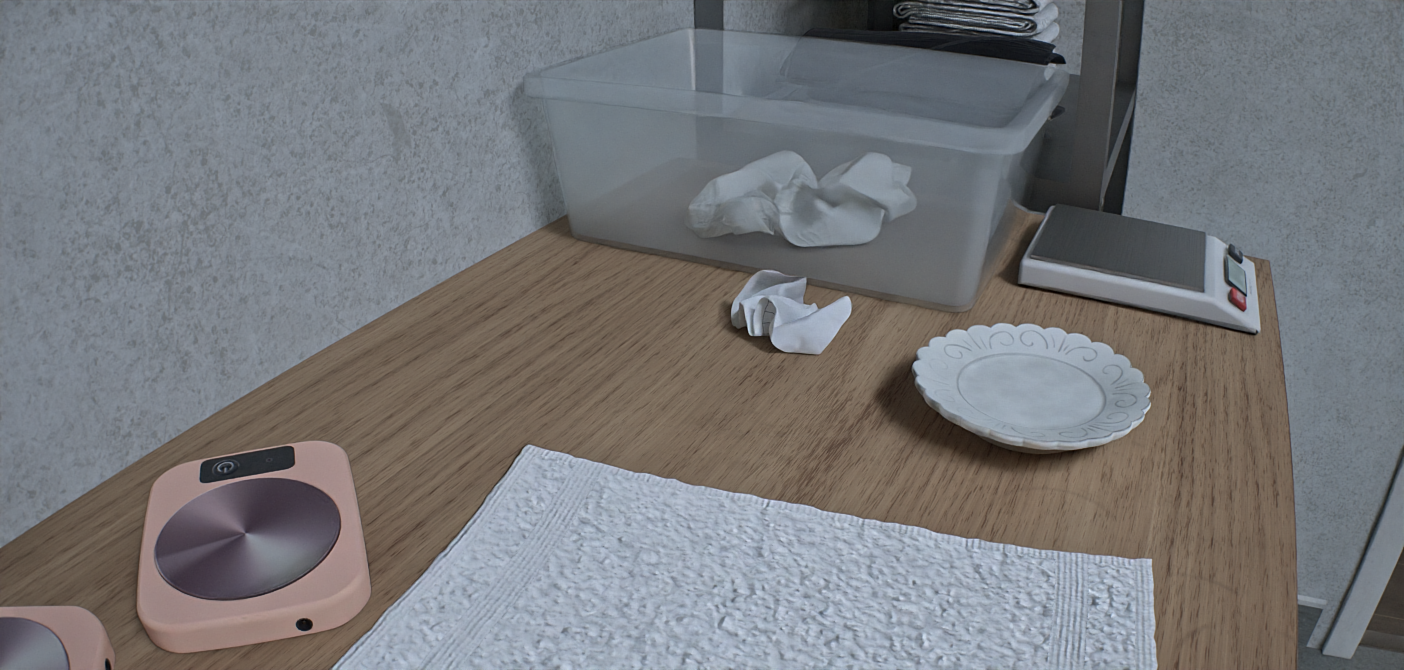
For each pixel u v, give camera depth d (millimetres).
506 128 719
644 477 463
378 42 581
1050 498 448
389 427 507
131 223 443
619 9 819
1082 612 368
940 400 487
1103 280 642
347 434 500
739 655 355
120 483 445
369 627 367
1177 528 421
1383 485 1302
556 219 802
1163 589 382
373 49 578
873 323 623
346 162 580
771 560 407
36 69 369
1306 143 1197
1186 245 688
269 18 497
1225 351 583
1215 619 361
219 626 339
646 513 438
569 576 397
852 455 487
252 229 521
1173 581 387
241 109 495
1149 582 381
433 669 343
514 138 730
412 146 631
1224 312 607
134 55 421
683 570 401
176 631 333
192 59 456
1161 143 1306
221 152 489
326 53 544
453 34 642
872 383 553
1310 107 1175
